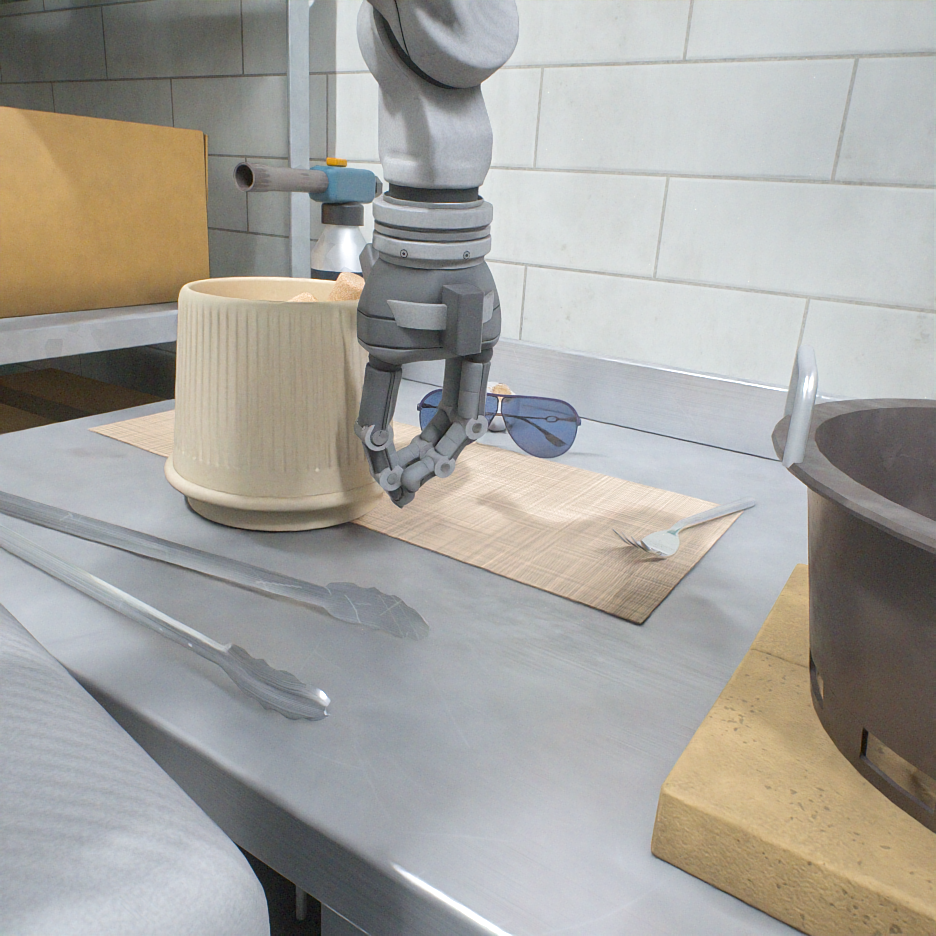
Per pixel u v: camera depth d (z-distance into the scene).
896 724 0.258
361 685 0.367
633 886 0.268
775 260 0.728
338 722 0.340
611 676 0.386
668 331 0.801
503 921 0.252
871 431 0.357
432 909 0.262
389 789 0.304
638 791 0.312
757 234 0.732
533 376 0.857
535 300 0.876
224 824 0.323
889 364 0.697
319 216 1.019
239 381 0.483
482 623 0.426
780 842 0.251
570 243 0.836
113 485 0.580
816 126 0.684
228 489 0.500
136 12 1.114
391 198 0.371
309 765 0.314
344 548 0.504
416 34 0.324
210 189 1.118
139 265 0.861
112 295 0.842
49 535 0.495
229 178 1.092
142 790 0.204
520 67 0.819
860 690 0.272
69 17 1.197
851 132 0.670
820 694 0.315
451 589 0.461
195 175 0.895
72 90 1.235
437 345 0.393
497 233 0.882
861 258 0.689
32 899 0.166
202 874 0.184
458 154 0.358
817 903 0.248
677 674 0.391
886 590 0.248
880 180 0.667
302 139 0.922
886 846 0.250
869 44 0.648
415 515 0.558
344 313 0.490
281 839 0.302
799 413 0.267
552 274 0.857
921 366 0.684
